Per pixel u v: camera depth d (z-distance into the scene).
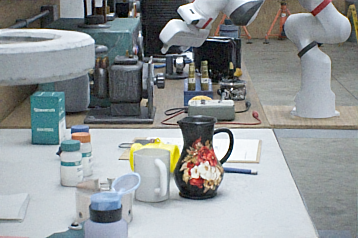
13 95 2.604
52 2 3.329
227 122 2.408
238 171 1.889
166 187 1.638
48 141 2.167
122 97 2.436
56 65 0.887
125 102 2.451
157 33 3.657
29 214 1.610
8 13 2.534
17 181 1.834
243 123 2.397
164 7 3.646
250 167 1.942
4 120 2.467
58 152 2.022
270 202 1.679
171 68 3.210
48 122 2.157
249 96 2.840
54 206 1.659
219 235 1.491
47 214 1.610
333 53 11.421
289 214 1.605
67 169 1.785
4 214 1.587
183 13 2.773
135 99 2.438
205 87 2.673
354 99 8.068
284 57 11.039
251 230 1.516
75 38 0.944
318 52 3.340
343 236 3.539
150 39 3.682
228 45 3.038
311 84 3.335
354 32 12.635
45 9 3.061
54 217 1.592
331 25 3.256
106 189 1.525
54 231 1.515
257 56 11.145
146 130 2.329
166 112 2.576
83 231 1.430
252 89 2.975
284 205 1.660
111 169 1.929
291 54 11.333
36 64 0.873
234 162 1.981
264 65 10.325
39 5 3.047
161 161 1.649
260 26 13.083
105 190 1.525
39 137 2.167
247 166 1.951
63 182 1.796
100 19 2.652
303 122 3.263
